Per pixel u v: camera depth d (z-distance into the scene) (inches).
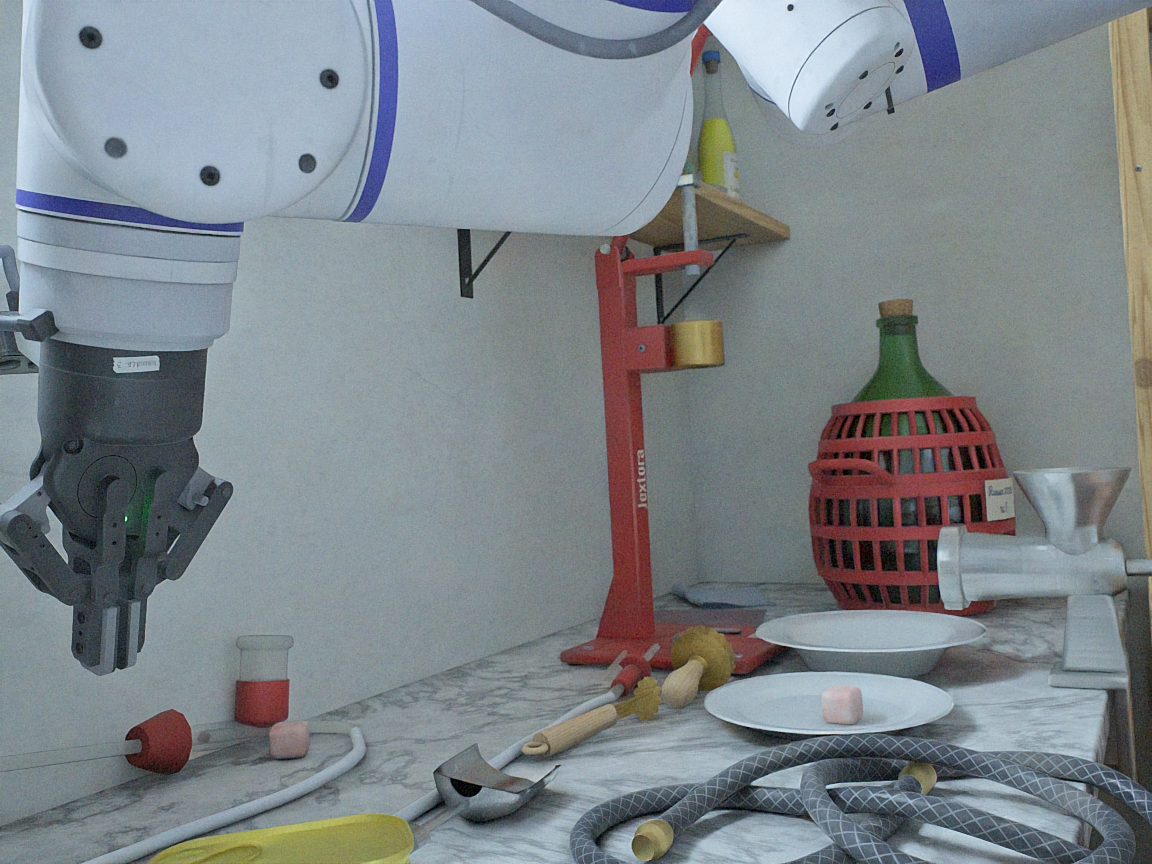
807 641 43.21
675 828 24.01
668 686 36.79
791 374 68.01
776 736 32.09
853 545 52.21
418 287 46.05
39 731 29.57
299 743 33.04
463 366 48.65
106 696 31.48
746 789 26.26
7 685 28.85
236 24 12.35
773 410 68.62
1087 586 36.70
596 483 59.25
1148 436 46.50
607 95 15.40
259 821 27.45
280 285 38.79
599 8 14.26
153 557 21.02
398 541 43.79
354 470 41.69
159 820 27.96
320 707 39.24
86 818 28.45
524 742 32.37
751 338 69.37
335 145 13.28
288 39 12.65
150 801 29.63
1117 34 47.07
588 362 59.31
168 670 33.46
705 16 14.61
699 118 71.19
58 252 17.84
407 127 14.87
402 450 44.39
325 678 39.56
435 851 24.69
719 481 70.52
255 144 12.76
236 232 19.48
